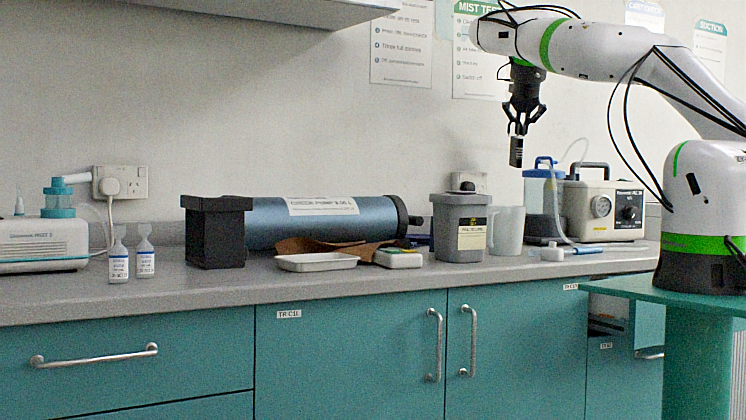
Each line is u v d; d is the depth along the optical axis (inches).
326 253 56.28
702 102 55.12
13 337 39.41
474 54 83.79
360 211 63.07
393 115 78.51
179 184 66.62
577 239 74.42
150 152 65.07
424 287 52.89
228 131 68.80
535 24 63.48
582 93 93.60
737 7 110.11
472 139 84.47
